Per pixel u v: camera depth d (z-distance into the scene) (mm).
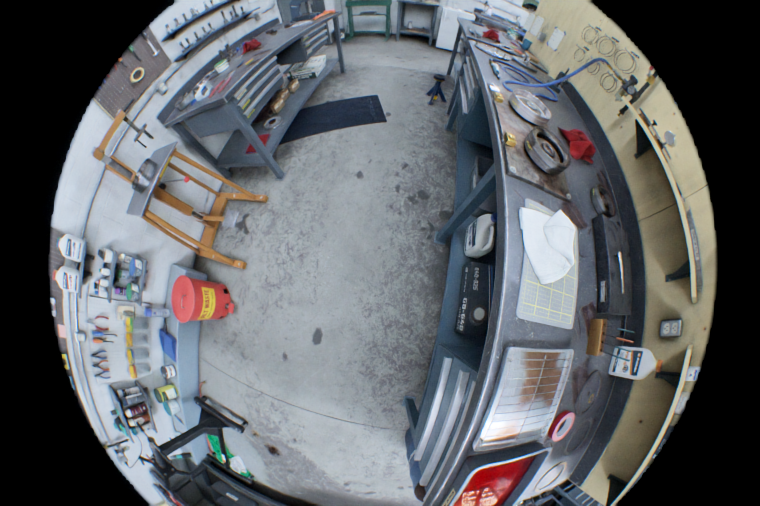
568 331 348
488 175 589
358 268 1265
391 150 1438
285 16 1438
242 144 1226
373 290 1241
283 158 1432
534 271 371
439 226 1321
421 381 1135
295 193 1365
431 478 390
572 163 449
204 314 949
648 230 261
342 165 1408
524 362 335
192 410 885
